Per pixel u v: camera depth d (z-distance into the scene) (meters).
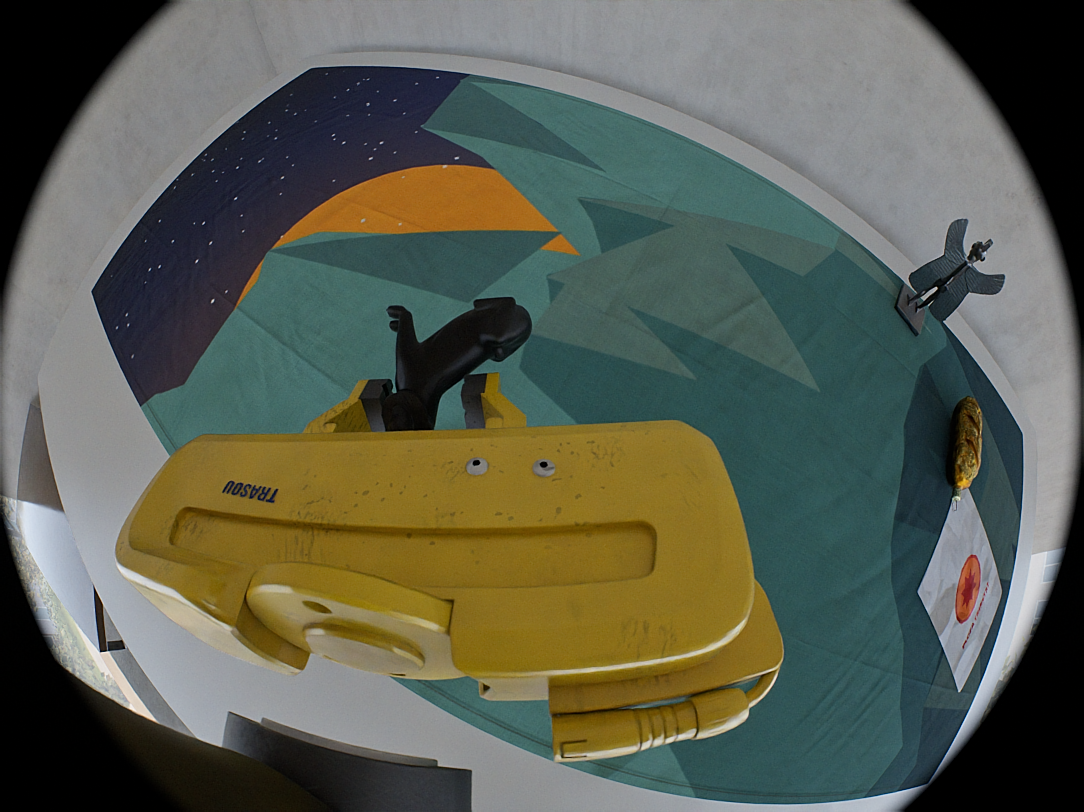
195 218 0.305
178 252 0.288
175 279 0.275
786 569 0.207
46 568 0.377
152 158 0.427
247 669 0.173
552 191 0.301
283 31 0.447
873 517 0.217
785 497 0.223
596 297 0.266
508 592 0.073
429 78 0.383
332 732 0.165
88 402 0.228
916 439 0.238
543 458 0.104
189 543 0.077
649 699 0.063
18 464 0.486
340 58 0.443
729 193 0.314
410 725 0.173
